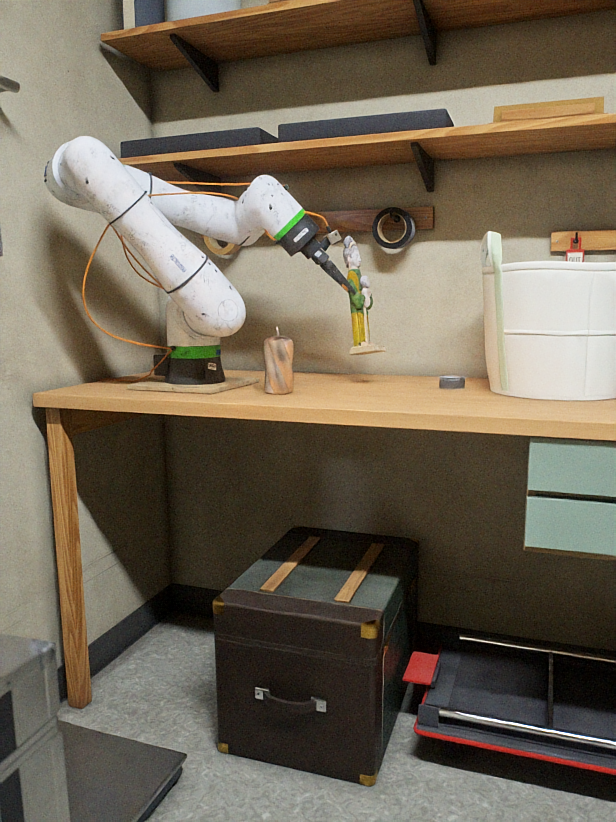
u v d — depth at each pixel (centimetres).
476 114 176.8
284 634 149.8
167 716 175.4
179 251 143.6
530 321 143.9
